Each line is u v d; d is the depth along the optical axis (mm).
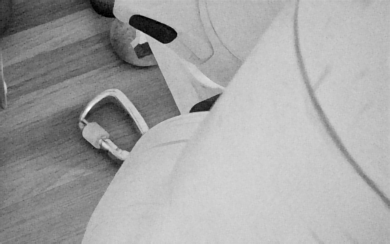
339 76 230
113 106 1013
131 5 651
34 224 916
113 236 403
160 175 414
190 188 290
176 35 657
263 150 256
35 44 1083
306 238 249
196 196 285
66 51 1073
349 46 228
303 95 242
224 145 274
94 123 975
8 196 941
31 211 927
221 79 673
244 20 615
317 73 237
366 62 223
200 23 650
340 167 234
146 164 427
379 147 225
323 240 245
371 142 226
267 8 585
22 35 1094
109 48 1072
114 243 399
